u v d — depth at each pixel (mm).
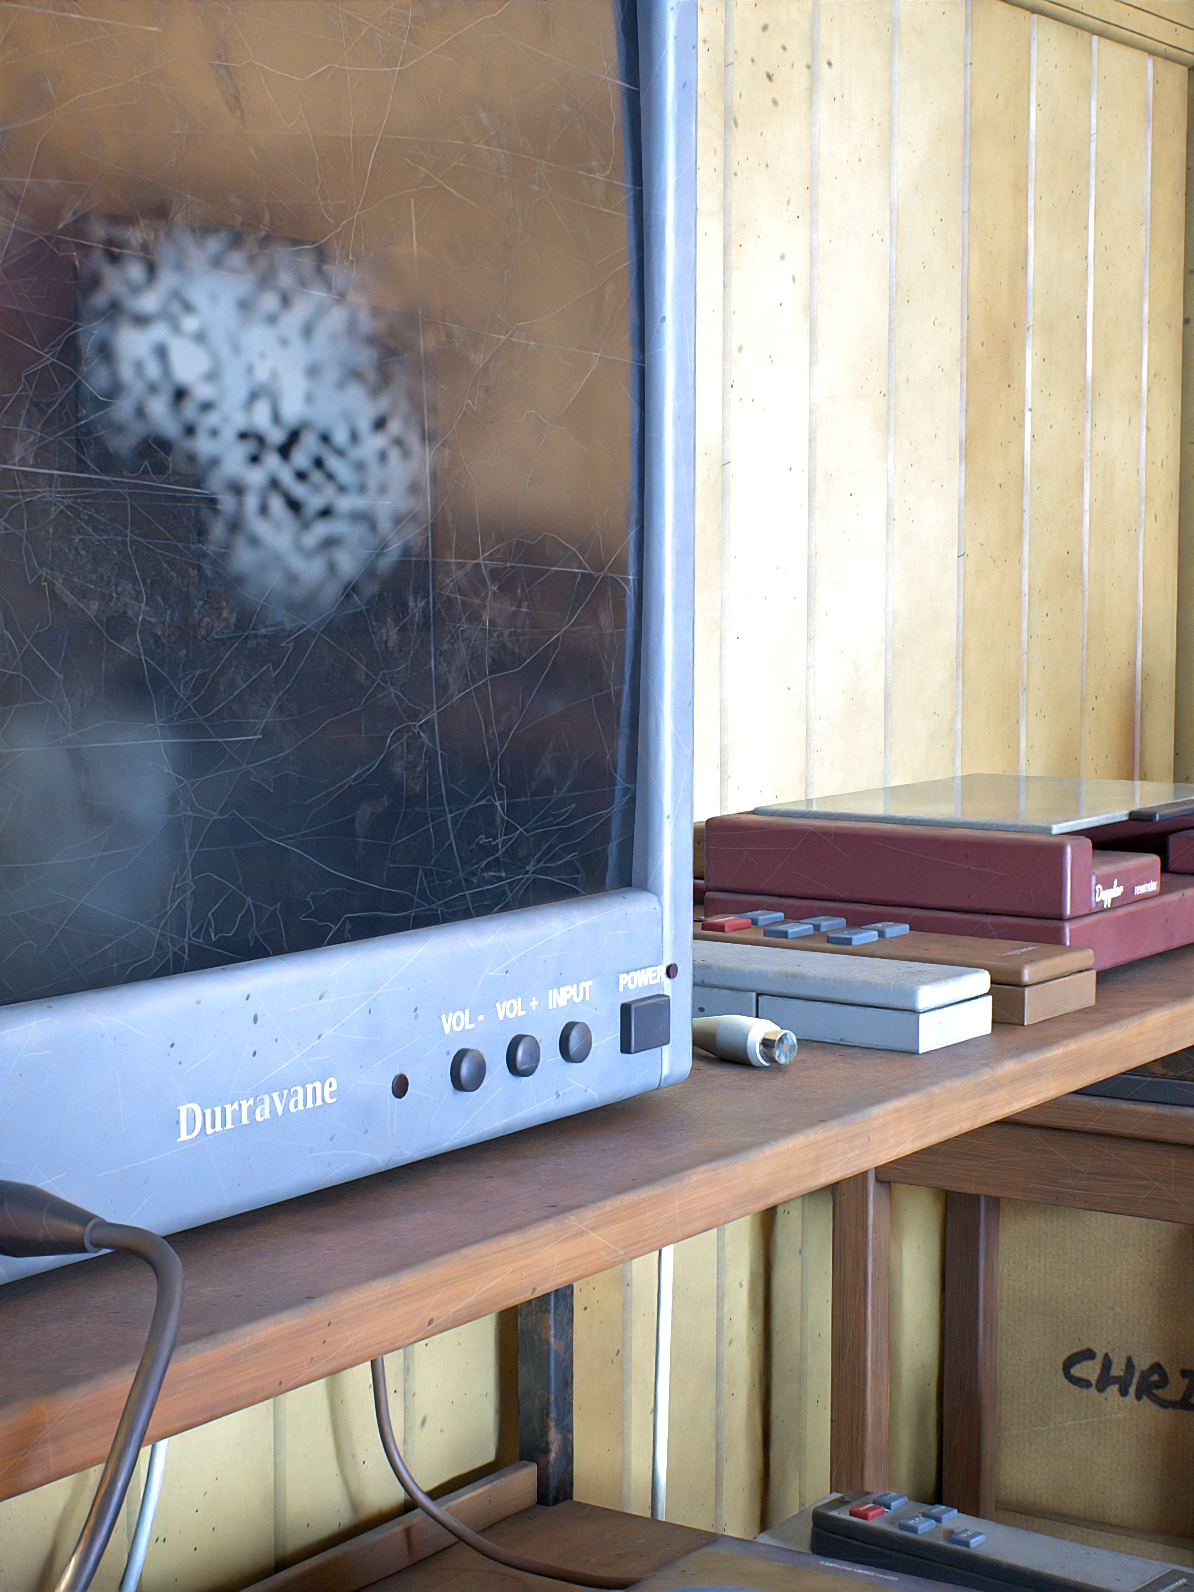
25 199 584
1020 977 935
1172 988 1014
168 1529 1262
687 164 784
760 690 1652
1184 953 1099
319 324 662
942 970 917
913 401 1790
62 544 597
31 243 586
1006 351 1896
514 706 739
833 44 1683
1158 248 2096
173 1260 537
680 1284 1612
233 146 635
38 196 587
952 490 1841
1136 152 2055
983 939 994
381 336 682
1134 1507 1793
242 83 637
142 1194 623
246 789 652
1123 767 2093
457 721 718
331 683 674
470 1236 655
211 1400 572
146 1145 623
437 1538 1379
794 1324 1724
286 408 651
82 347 599
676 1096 818
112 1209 615
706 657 1600
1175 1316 1770
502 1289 654
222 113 632
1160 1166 1517
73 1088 603
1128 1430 1792
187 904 639
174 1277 533
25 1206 553
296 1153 666
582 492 760
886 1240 1630
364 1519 1380
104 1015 611
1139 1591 1167
